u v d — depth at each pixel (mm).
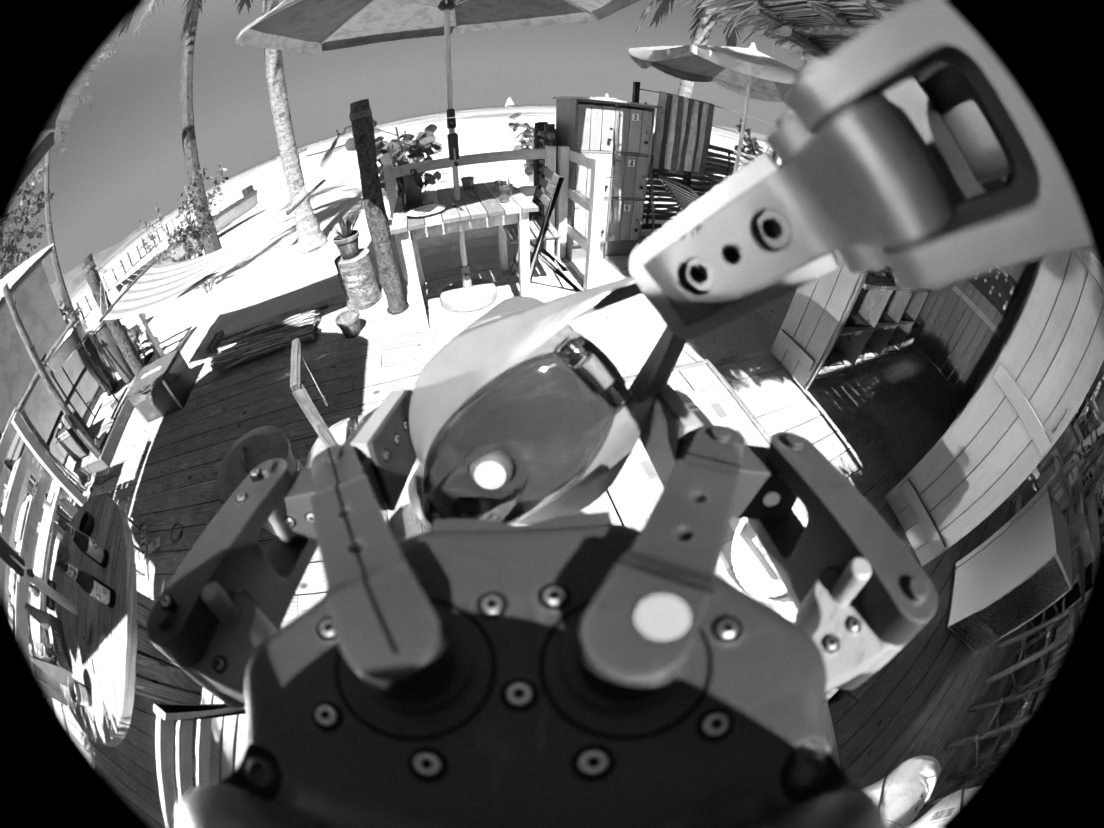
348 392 1873
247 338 2144
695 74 2115
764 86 1861
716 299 55
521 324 96
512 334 96
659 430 101
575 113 1979
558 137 2369
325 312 2467
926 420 1752
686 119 2470
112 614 307
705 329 67
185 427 1661
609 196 2560
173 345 2388
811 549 56
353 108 1320
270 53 1464
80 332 1041
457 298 2381
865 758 497
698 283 58
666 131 2551
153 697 367
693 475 59
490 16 1476
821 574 51
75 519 420
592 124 2070
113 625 288
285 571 67
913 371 2161
